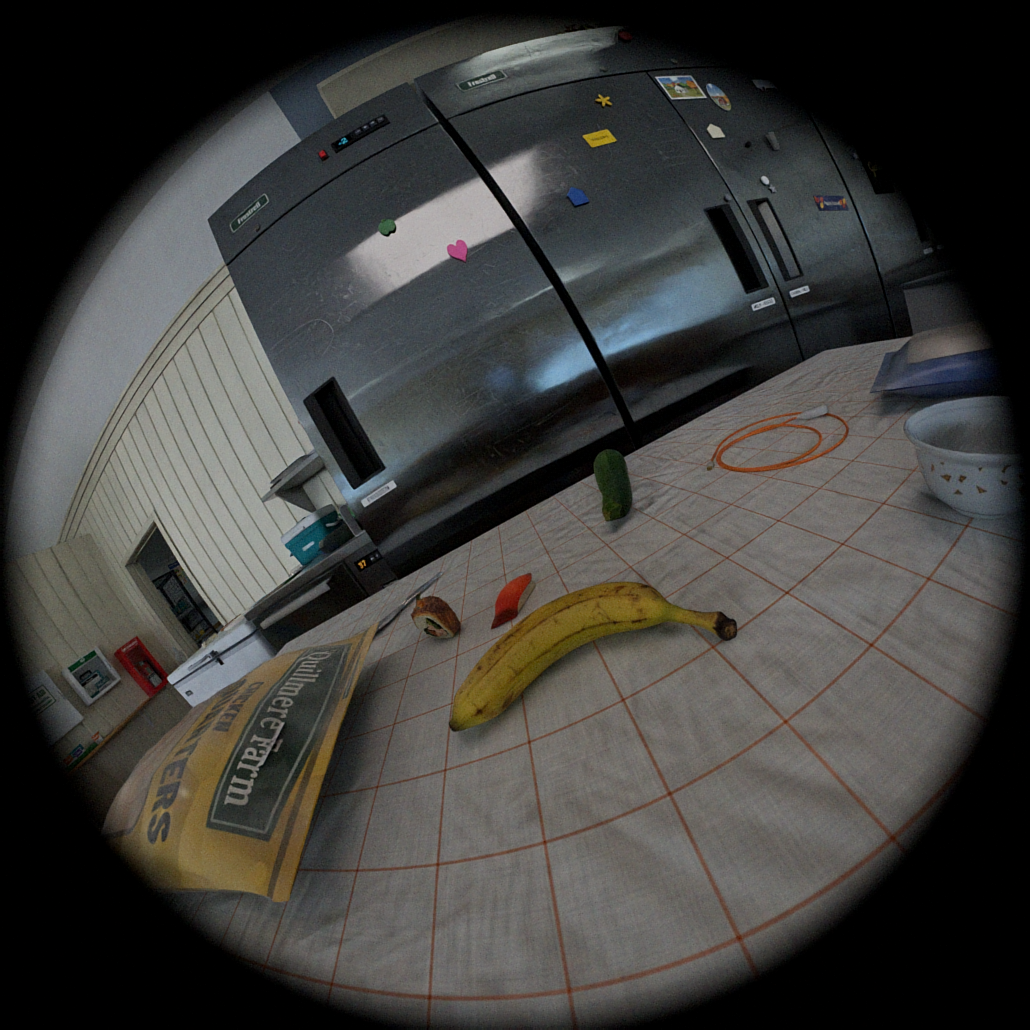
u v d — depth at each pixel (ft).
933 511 0.335
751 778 0.267
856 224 1.627
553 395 2.320
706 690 0.420
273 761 0.449
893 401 0.680
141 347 4.223
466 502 2.552
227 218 1.548
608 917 0.200
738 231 1.822
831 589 0.408
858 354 1.262
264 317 1.945
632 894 0.215
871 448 0.599
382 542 2.625
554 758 0.454
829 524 0.523
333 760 0.663
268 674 0.719
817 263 1.861
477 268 1.977
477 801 0.430
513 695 0.583
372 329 2.083
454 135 1.590
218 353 4.790
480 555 1.618
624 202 1.789
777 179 1.571
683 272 1.995
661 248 1.928
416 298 2.029
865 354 1.196
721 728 0.351
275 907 0.280
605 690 0.536
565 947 0.183
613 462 1.359
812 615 0.399
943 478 0.277
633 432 2.522
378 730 0.719
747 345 2.190
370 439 2.355
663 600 0.572
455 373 2.237
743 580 0.570
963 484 0.240
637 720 0.444
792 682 0.337
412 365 2.198
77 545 5.188
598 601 0.627
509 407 2.337
